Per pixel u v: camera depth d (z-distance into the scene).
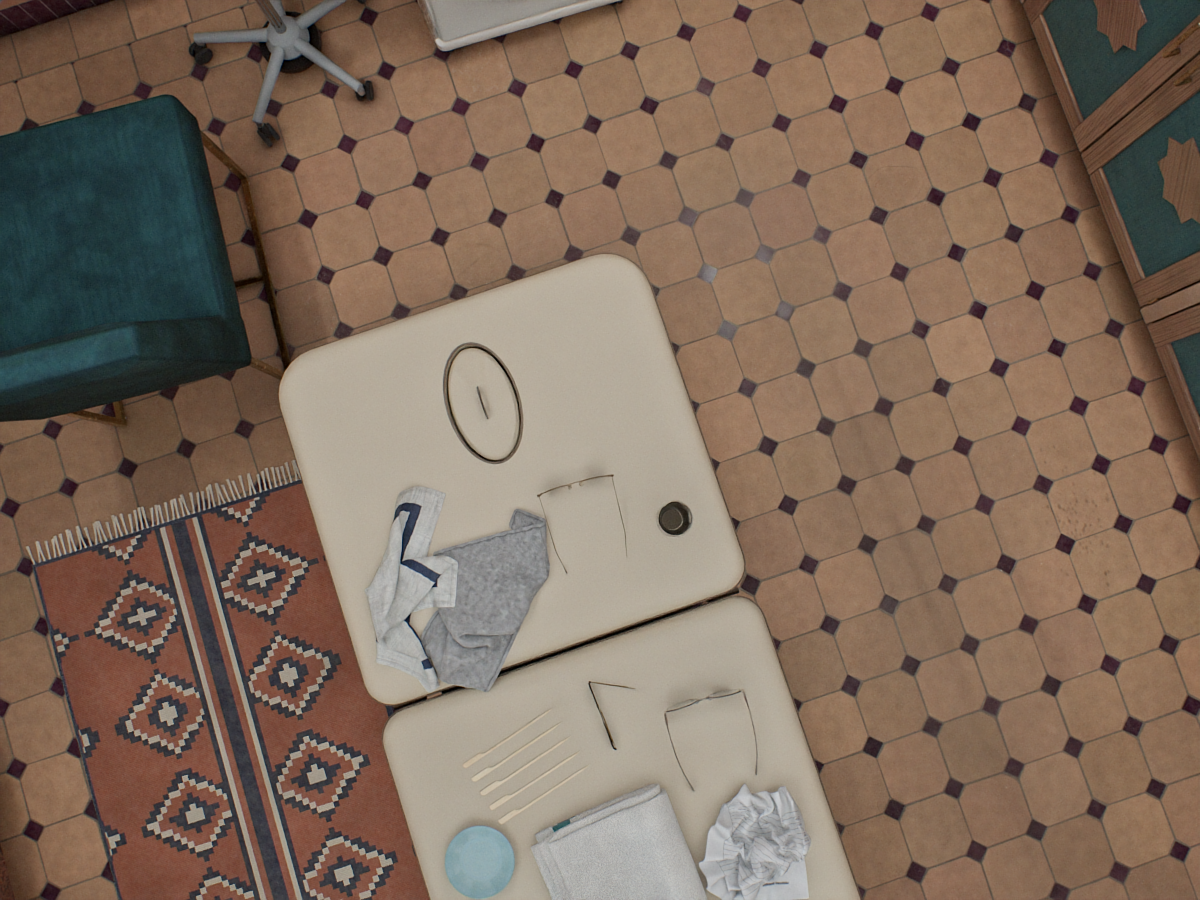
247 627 2.553
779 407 2.596
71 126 2.196
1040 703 2.524
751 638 1.835
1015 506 2.568
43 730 2.542
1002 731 2.519
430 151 2.665
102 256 2.160
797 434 2.590
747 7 2.693
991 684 2.530
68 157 2.180
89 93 2.689
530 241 2.641
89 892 2.506
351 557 1.855
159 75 2.691
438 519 1.860
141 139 2.182
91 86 2.690
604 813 1.771
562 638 1.842
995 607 2.546
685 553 1.850
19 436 2.609
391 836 2.505
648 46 2.685
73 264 2.159
